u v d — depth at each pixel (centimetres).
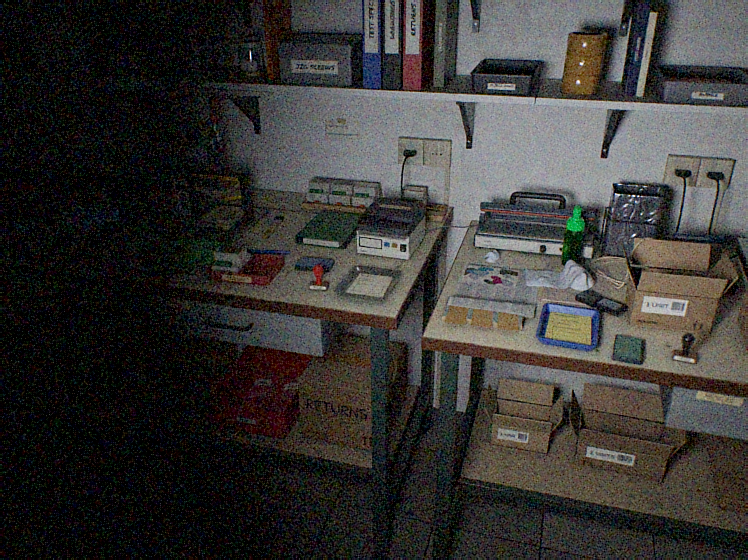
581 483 195.4
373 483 185.4
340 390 206.4
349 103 211.1
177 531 211.3
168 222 202.8
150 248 180.9
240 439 220.3
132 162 245.0
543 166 202.4
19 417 263.2
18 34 234.6
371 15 171.7
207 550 204.5
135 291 172.1
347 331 251.3
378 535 194.3
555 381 235.0
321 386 208.1
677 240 178.7
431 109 204.4
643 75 164.3
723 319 158.3
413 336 243.7
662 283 147.9
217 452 243.9
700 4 172.1
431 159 208.4
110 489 227.8
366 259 180.9
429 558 201.0
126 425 228.6
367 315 154.6
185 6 212.3
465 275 180.4
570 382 233.4
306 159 224.1
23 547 206.3
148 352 238.8
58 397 241.8
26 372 247.7
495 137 202.6
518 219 198.9
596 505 187.8
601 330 154.4
